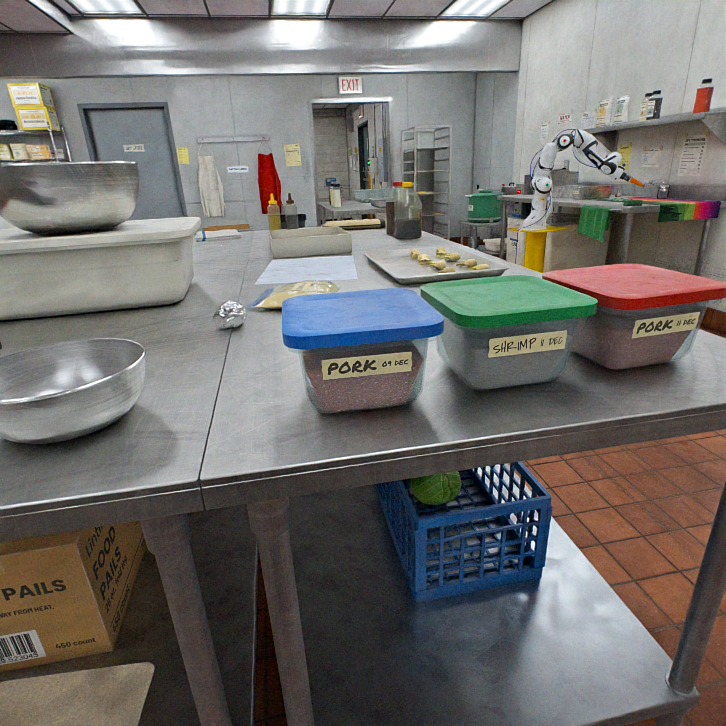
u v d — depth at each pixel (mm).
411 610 1106
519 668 967
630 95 3857
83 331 1006
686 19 3457
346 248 1829
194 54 5045
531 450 564
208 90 6282
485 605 1110
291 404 645
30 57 4792
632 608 1371
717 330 3487
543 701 906
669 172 3751
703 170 3461
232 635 1065
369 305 648
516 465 1230
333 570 1227
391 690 937
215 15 4908
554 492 1869
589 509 1769
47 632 990
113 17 4804
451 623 1070
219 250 2040
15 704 940
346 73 5442
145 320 1065
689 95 3504
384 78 6629
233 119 6455
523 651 1001
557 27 4920
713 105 3327
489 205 6149
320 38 5211
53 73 4874
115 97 6114
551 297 646
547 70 5171
